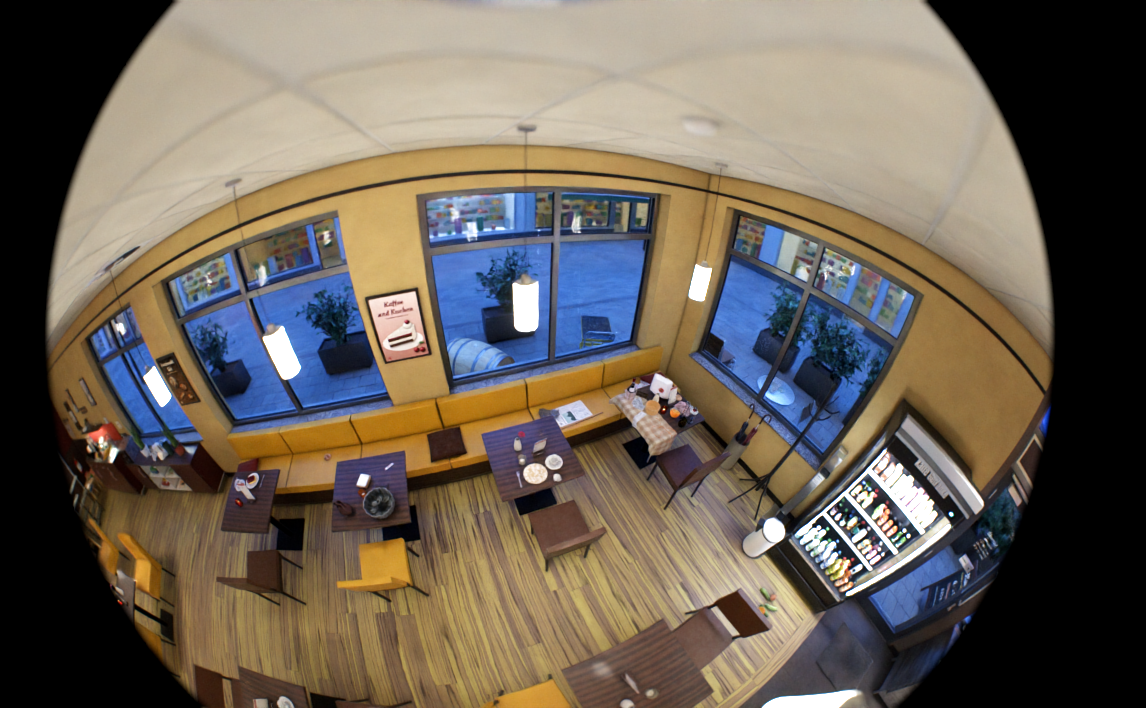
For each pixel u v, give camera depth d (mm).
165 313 1005
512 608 1693
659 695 675
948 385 621
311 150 754
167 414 2171
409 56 288
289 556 1556
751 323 6069
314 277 1839
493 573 1960
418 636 1341
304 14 83
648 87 461
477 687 1033
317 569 1575
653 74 381
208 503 1494
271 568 1124
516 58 356
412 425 2665
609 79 457
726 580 1735
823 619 966
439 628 1447
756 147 758
